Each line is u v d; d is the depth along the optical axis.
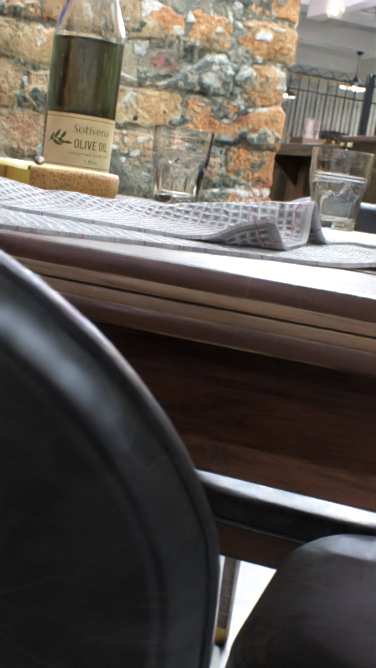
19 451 0.214
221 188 1.918
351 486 0.542
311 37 10.974
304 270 0.539
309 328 0.458
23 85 1.770
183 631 0.236
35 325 0.207
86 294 0.493
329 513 1.153
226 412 0.560
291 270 0.527
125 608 0.230
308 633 0.817
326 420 0.542
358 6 7.676
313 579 0.936
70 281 0.496
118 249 0.501
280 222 0.734
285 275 0.492
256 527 1.164
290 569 0.964
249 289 0.465
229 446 0.562
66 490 0.217
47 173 0.773
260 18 1.868
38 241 0.498
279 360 0.546
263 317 0.467
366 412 0.534
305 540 1.147
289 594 0.901
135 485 0.217
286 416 0.549
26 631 0.236
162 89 1.845
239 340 0.470
